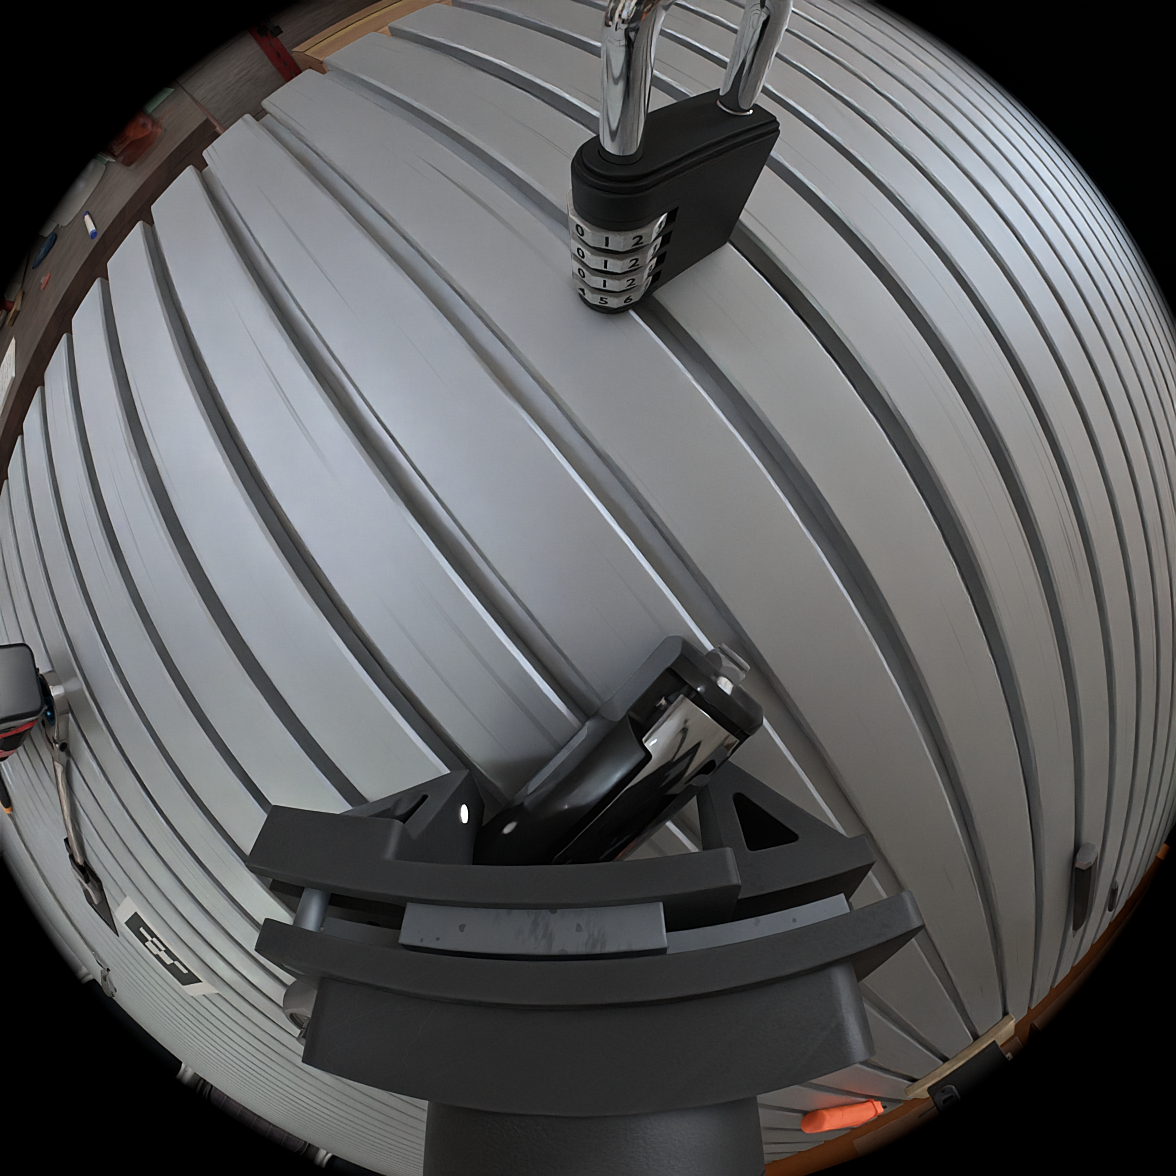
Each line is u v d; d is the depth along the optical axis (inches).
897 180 4.26
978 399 4.65
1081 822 5.38
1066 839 5.35
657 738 3.76
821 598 4.91
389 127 4.32
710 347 4.67
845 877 3.00
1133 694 5.00
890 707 5.02
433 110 4.29
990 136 3.80
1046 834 5.30
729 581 4.90
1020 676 4.97
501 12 3.98
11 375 7.13
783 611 4.93
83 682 5.32
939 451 4.71
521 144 4.39
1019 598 4.86
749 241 4.63
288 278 4.60
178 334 4.84
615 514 5.33
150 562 4.99
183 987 6.35
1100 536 4.72
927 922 5.44
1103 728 5.07
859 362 4.69
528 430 4.79
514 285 4.63
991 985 5.94
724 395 5.18
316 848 2.62
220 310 4.63
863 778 5.12
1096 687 4.99
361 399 5.23
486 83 4.22
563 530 4.88
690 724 3.73
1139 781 5.28
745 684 5.49
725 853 2.47
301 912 2.26
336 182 4.86
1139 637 4.89
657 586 4.92
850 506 4.81
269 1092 7.47
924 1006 5.85
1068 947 6.10
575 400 4.75
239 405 4.77
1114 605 4.83
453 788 4.14
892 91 3.91
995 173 4.09
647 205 2.71
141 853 5.63
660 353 4.69
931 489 4.95
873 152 4.21
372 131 4.32
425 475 4.84
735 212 3.72
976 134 3.86
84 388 4.71
